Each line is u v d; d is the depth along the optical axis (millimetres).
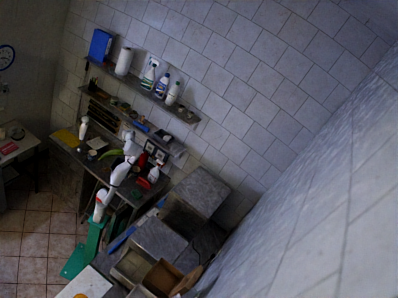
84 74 2288
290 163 2013
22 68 2053
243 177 2285
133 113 2216
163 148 2238
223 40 1657
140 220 2319
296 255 538
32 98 2458
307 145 1804
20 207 2810
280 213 1009
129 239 1824
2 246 2495
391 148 421
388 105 590
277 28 1453
